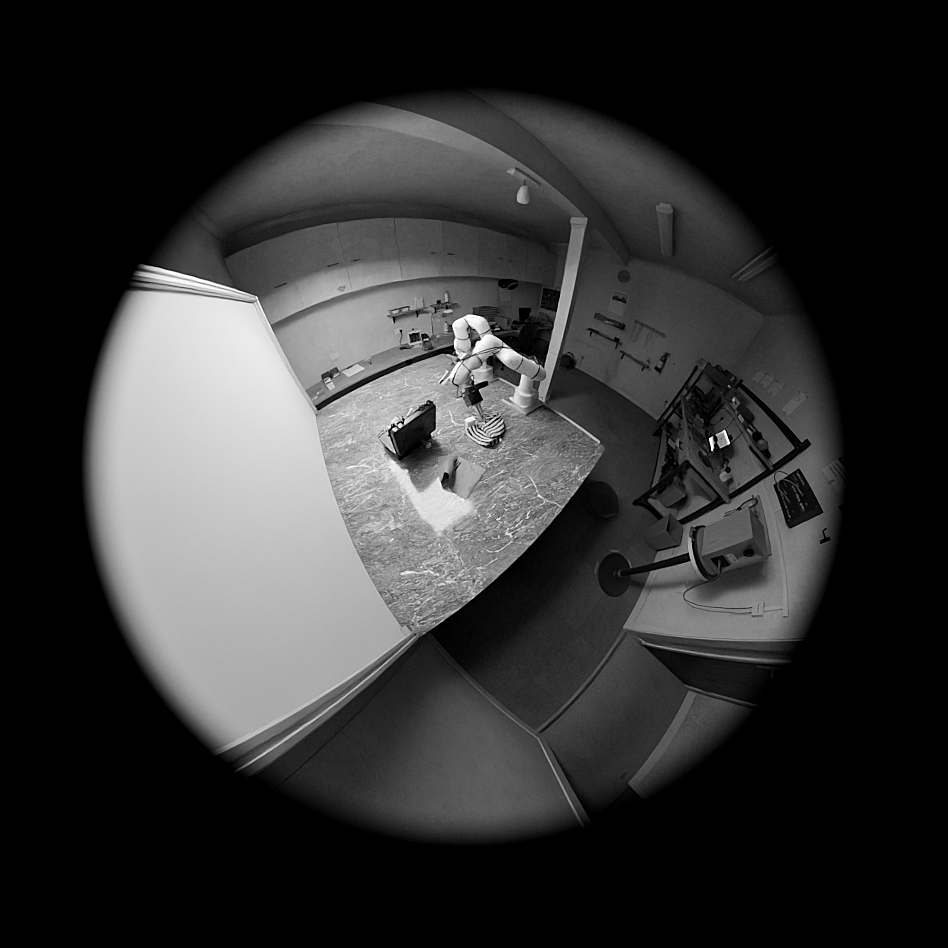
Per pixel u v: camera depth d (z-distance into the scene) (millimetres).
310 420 935
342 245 710
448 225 995
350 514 693
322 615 226
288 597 183
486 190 574
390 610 489
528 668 812
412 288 1597
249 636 78
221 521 129
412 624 466
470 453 875
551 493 747
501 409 1068
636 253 975
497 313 2498
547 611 1065
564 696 625
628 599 1002
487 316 2406
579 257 872
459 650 925
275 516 274
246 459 245
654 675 512
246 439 263
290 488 396
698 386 1474
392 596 519
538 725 499
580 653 823
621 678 602
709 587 429
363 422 1033
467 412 1051
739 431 648
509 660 865
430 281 1642
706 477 730
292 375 835
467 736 277
